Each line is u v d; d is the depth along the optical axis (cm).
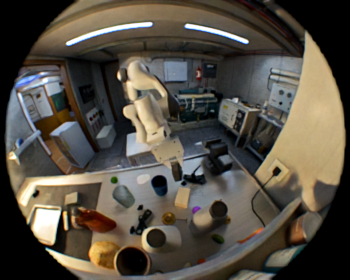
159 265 20.5
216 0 30.6
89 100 170.5
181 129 260.5
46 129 236.3
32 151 50.4
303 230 6.2
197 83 273.8
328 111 11.6
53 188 38.9
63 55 80.7
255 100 176.6
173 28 95.8
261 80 148.5
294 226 8.8
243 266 8.0
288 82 94.5
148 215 34.9
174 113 43.9
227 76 237.7
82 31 52.3
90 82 179.8
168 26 89.5
